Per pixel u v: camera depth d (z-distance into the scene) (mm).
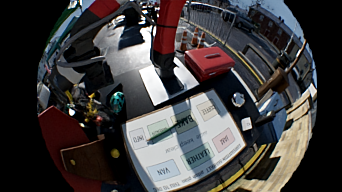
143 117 308
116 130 276
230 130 290
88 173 66
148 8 2015
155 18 2394
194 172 213
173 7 149
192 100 352
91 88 167
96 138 227
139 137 269
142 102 345
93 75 130
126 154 235
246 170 617
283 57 1009
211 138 277
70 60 63
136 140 262
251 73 1584
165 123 302
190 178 201
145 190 162
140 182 179
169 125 299
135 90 372
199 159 238
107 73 204
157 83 382
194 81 396
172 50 263
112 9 68
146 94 364
